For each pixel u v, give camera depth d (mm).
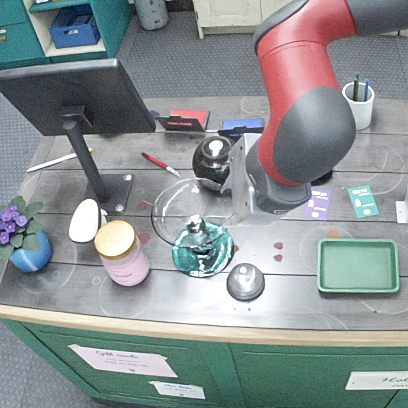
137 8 3170
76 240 1108
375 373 1176
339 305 1012
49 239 1225
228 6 2896
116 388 1628
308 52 552
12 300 1136
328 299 1024
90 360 1383
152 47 3171
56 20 3099
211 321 1038
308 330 993
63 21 3350
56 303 1115
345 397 1402
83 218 1127
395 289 986
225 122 1345
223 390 1429
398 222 1098
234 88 2812
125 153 1354
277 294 1050
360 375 1185
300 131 534
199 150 1169
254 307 1041
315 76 545
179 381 1432
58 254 1195
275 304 1038
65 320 1088
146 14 3174
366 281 1029
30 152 2773
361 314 991
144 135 1383
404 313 974
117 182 1290
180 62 3028
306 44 555
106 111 1084
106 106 1062
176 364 1295
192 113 1384
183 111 1395
